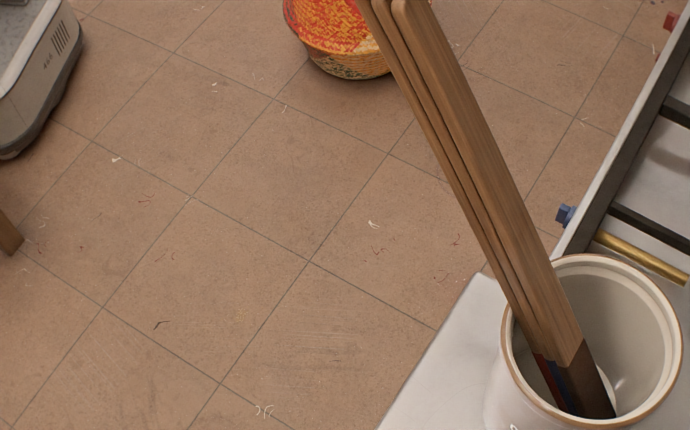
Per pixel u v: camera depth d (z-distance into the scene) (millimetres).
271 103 1917
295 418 1565
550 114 1876
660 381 508
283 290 1691
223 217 1777
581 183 1786
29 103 1776
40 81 1802
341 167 1825
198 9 2076
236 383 1601
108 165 1854
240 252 1735
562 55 1959
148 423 1568
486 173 416
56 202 1814
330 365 1613
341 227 1754
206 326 1660
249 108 1912
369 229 1750
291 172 1824
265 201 1791
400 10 345
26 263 1743
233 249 1739
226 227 1765
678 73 1214
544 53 1963
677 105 1162
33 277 1726
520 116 1875
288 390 1592
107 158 1864
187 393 1595
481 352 678
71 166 1859
